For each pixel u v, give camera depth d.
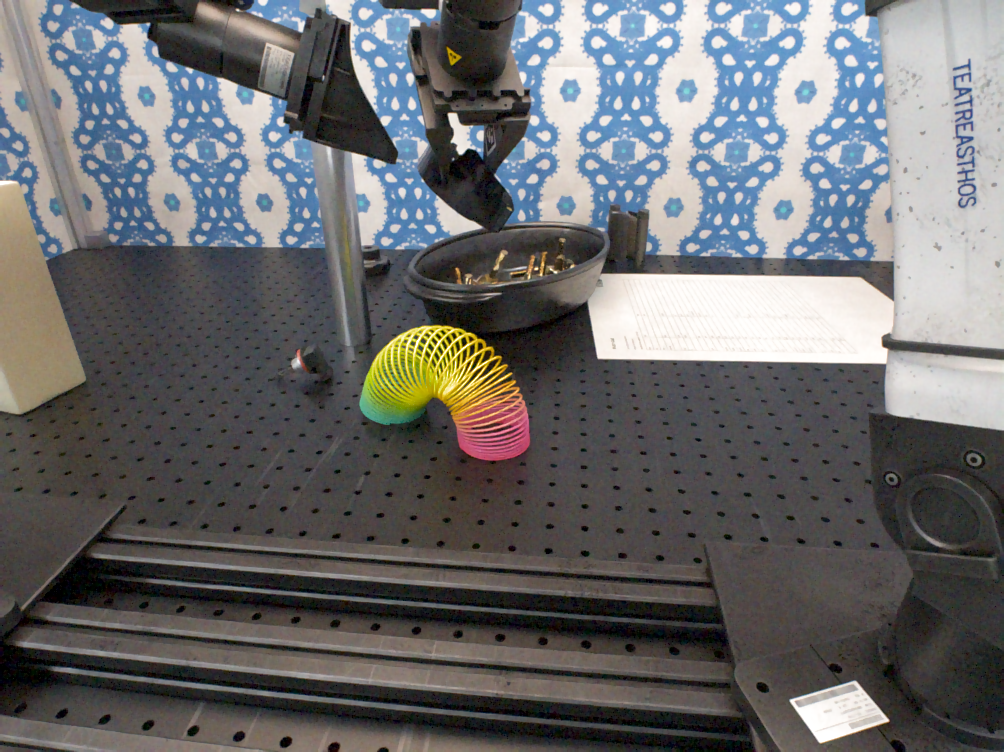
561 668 0.314
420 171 0.606
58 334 0.622
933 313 0.229
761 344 0.724
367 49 0.940
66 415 0.597
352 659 0.325
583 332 0.760
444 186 0.569
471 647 0.325
